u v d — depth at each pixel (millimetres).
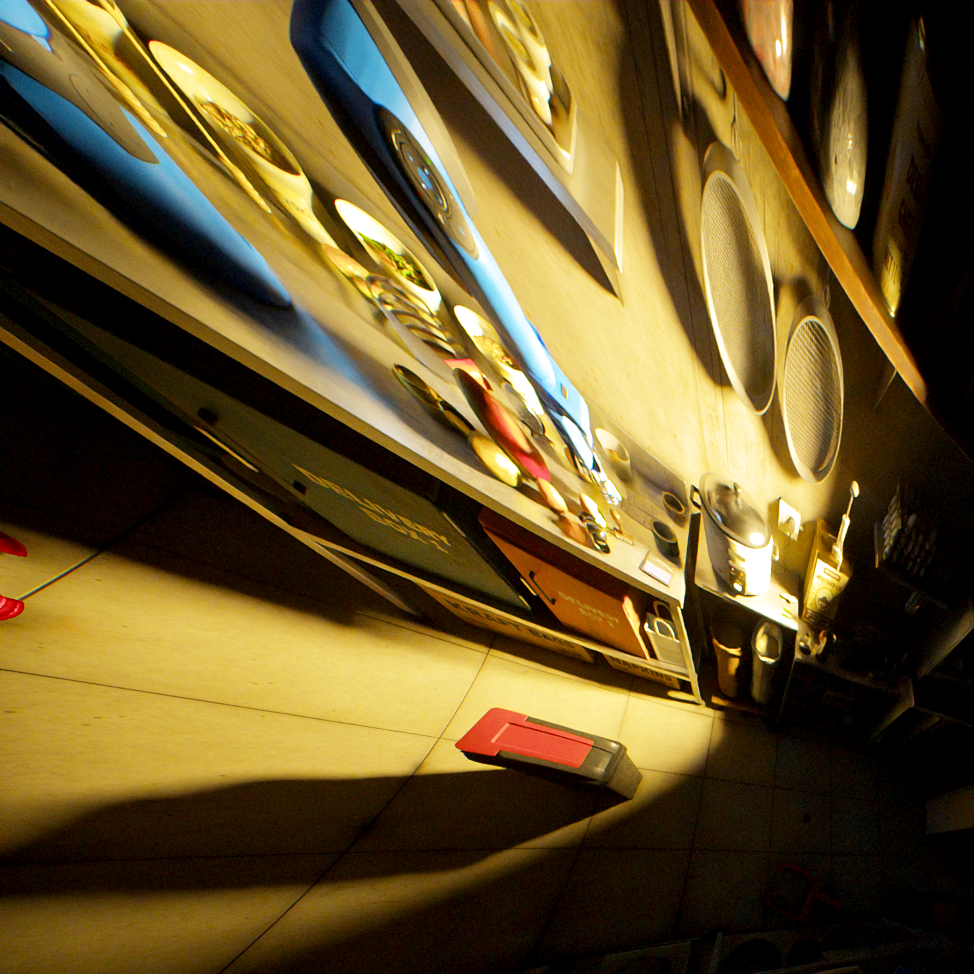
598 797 1551
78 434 1434
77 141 890
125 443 1459
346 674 1402
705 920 1582
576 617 1421
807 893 1894
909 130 836
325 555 1347
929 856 2512
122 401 1126
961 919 1808
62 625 1280
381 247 1081
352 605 1483
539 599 1490
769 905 1708
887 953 1153
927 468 1262
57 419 1433
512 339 815
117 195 923
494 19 819
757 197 954
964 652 1674
